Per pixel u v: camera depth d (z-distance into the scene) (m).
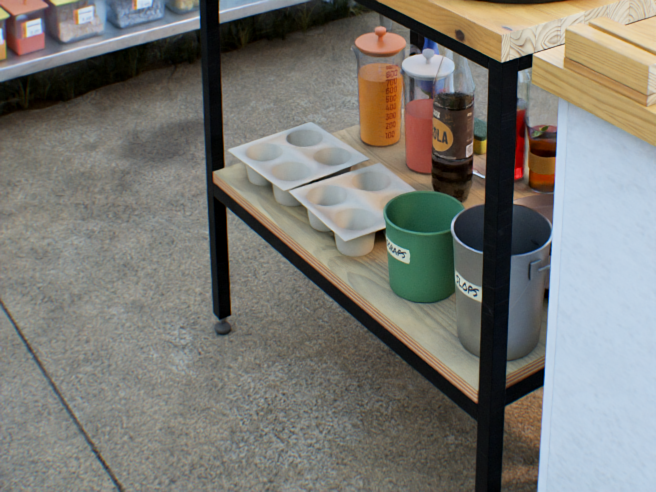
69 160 3.198
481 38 1.570
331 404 2.295
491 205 1.661
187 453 2.149
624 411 1.490
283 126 3.415
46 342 2.439
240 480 2.090
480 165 2.423
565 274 1.542
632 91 1.355
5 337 2.446
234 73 3.758
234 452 2.158
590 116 1.455
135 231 2.866
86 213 2.938
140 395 2.297
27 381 2.315
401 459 2.155
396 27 4.144
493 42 1.551
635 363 1.460
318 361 2.419
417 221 2.062
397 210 2.037
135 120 3.435
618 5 1.665
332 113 3.499
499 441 1.775
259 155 2.379
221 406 2.278
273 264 2.749
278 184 2.223
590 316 1.515
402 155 2.457
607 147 1.439
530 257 1.776
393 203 2.026
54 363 2.375
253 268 2.732
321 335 2.501
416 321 1.924
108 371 2.361
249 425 2.230
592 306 1.509
